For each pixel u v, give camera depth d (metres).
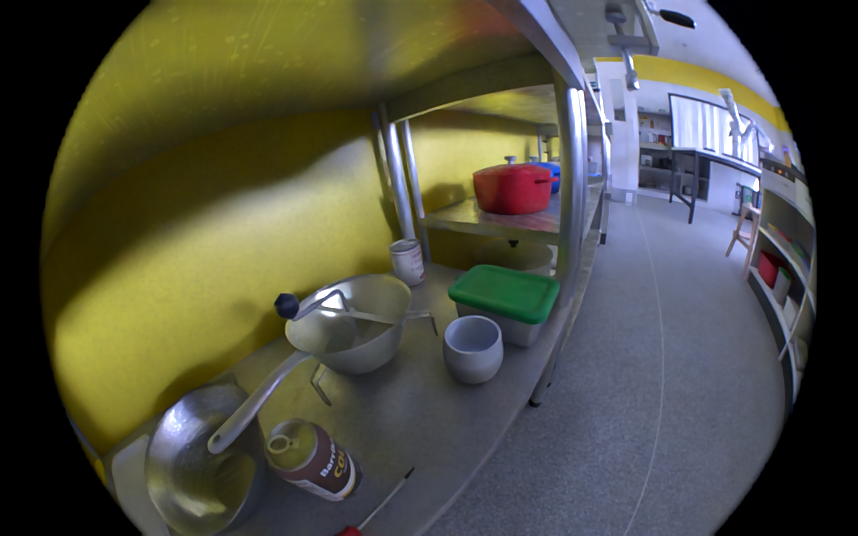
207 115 0.207
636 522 0.184
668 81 1.743
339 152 0.504
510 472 0.448
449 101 0.389
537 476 0.418
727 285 0.703
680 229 1.503
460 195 0.893
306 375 0.363
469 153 0.881
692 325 0.631
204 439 0.194
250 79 0.181
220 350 0.378
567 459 0.433
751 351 0.317
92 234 0.116
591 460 0.404
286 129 0.395
